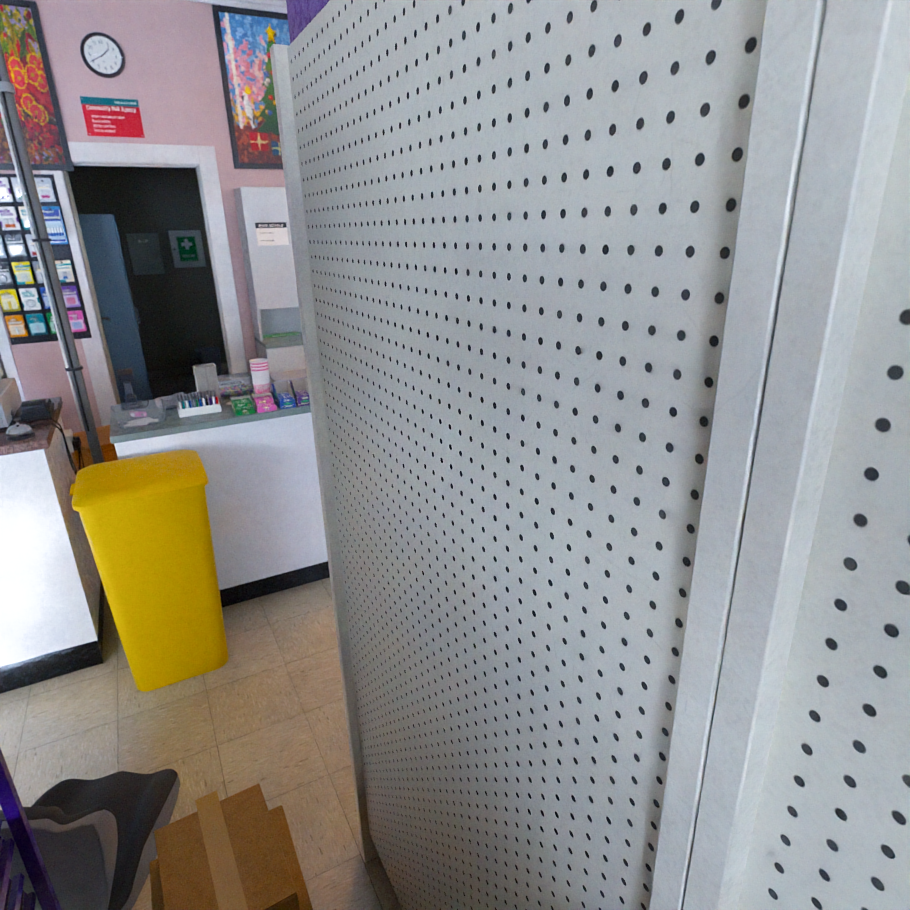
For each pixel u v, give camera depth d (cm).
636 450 44.1
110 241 478.4
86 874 141.5
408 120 66.2
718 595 36.9
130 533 207.2
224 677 236.6
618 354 43.9
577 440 50.1
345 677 143.9
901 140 26.0
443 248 64.5
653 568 44.8
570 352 48.8
